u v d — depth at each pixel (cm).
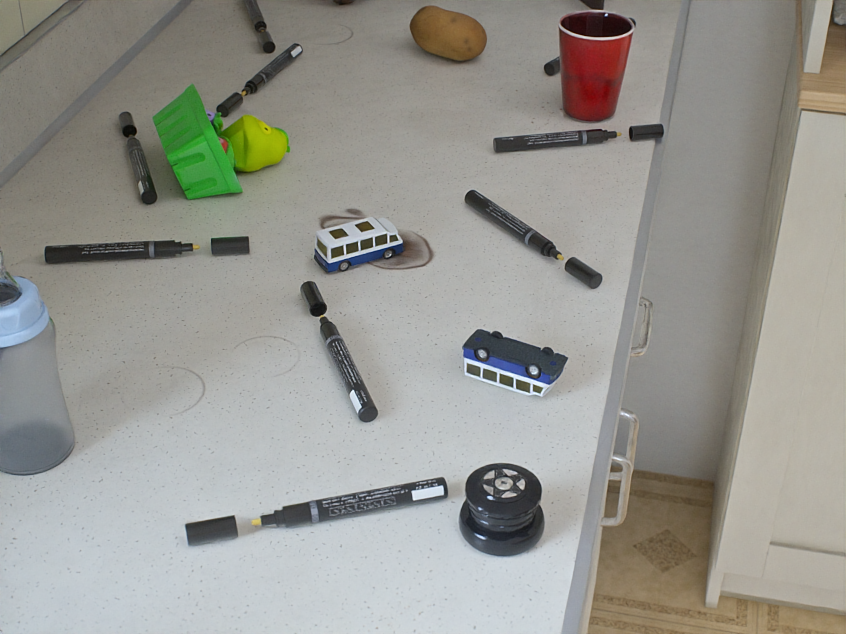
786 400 175.2
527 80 144.7
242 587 82.1
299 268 112.7
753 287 192.8
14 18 125.9
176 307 107.7
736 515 188.3
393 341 104.0
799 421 177.6
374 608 80.8
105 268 112.5
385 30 156.2
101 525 86.6
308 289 107.4
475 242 116.4
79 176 126.0
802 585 199.5
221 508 88.0
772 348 171.2
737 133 189.8
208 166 120.1
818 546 189.1
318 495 89.2
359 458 92.4
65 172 126.6
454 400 97.8
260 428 95.0
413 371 100.8
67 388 98.7
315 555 84.5
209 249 115.1
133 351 102.6
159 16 156.3
